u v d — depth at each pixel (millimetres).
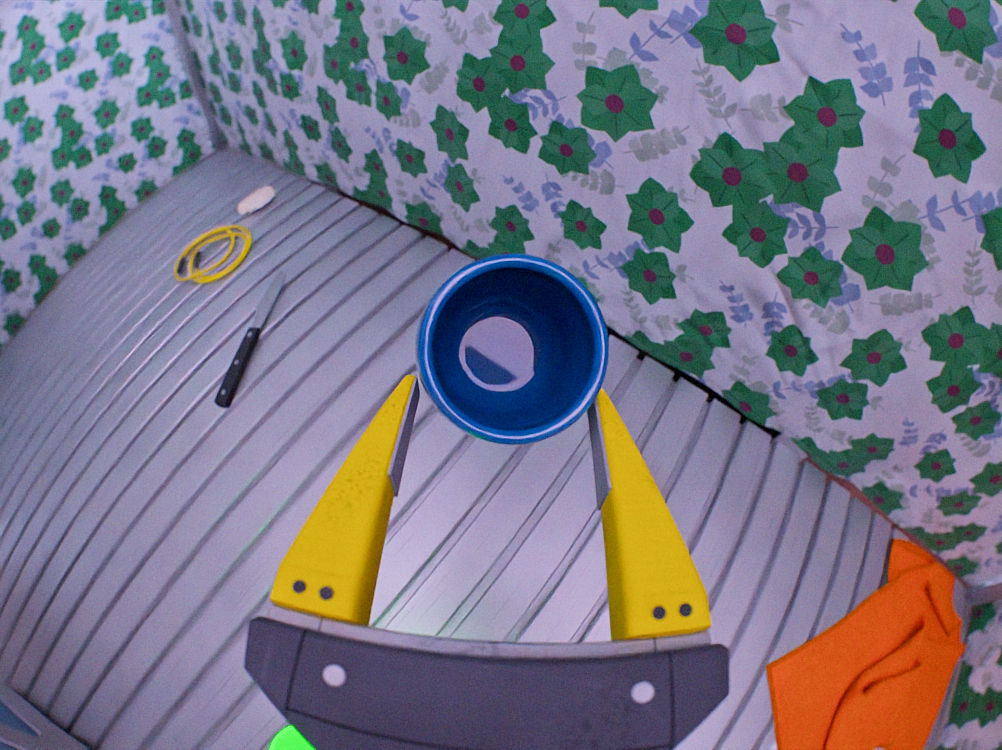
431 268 477
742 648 259
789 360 301
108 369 390
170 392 377
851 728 179
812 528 313
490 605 289
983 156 85
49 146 344
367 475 128
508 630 279
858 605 261
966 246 127
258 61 426
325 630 92
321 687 72
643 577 104
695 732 221
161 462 332
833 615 262
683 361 398
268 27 351
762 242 250
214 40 425
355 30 314
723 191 243
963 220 119
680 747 214
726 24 156
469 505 333
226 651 253
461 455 358
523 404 225
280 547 303
